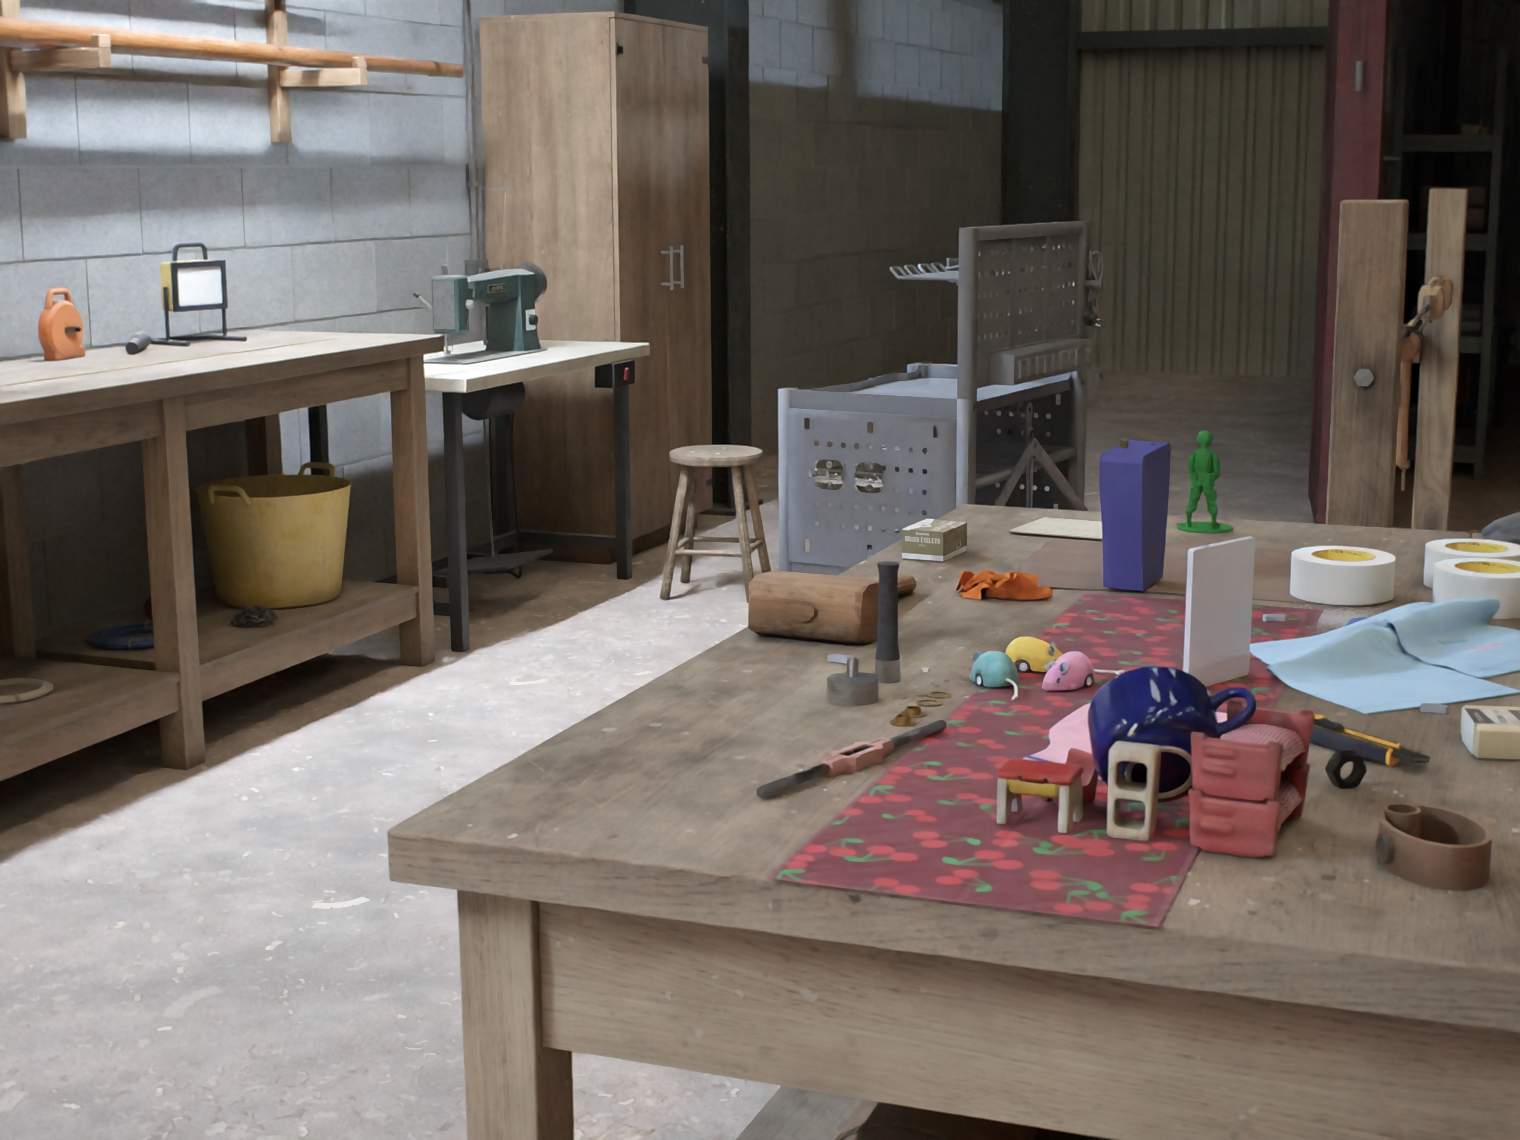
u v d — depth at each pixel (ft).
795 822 5.440
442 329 19.430
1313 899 4.838
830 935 4.977
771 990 5.258
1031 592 8.219
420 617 18.061
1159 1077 4.918
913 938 4.899
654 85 22.694
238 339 17.315
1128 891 4.890
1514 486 28.167
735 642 7.533
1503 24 39.832
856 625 7.397
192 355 15.990
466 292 19.468
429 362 19.435
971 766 5.931
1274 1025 4.791
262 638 15.971
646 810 5.548
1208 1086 4.877
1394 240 10.442
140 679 14.678
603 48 21.729
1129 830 5.257
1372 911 4.755
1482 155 40.344
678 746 6.168
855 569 8.909
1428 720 6.412
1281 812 5.238
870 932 4.937
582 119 21.965
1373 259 10.497
